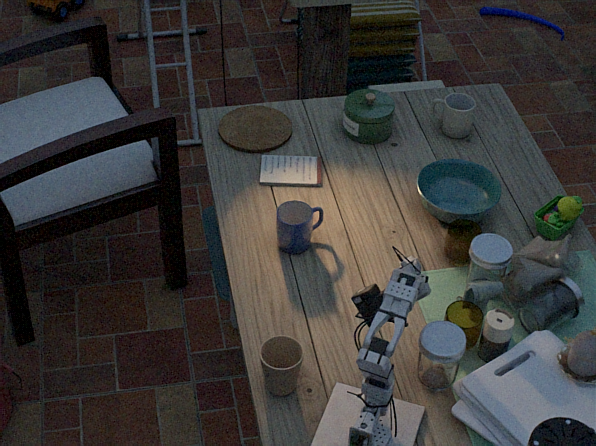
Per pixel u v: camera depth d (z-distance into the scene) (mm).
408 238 2165
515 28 4388
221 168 2328
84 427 2647
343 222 2202
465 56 4179
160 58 4078
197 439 2636
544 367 1811
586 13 4529
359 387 1843
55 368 2802
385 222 2203
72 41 2965
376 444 1716
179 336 2917
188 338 2913
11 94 3846
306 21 2819
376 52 3734
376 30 3676
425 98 2585
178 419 2684
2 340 2871
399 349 1919
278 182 2283
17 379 2762
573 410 1735
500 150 2424
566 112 3892
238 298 2008
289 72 4030
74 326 2928
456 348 1764
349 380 1855
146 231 3264
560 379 1790
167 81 3947
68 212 2651
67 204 2660
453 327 1803
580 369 1778
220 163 2343
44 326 2922
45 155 2496
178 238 2932
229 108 2517
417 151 2408
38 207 2628
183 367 2826
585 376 1786
